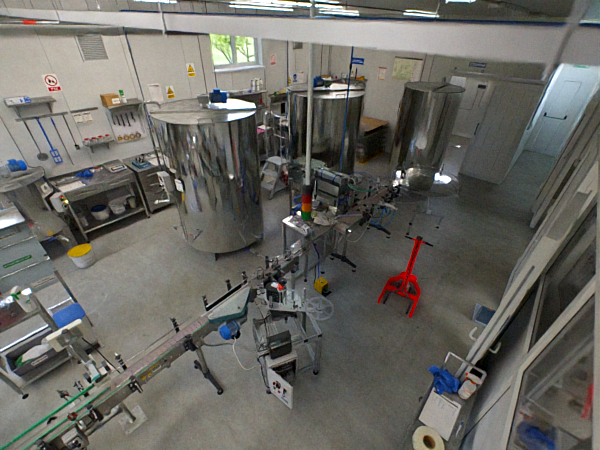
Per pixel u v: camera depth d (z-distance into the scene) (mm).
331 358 3179
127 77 4666
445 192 4613
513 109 6021
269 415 2704
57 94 4106
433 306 3810
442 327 3550
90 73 4293
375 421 2690
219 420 2658
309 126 1375
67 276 4043
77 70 4169
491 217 5637
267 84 6860
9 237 2494
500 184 6834
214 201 3756
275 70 6877
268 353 2427
